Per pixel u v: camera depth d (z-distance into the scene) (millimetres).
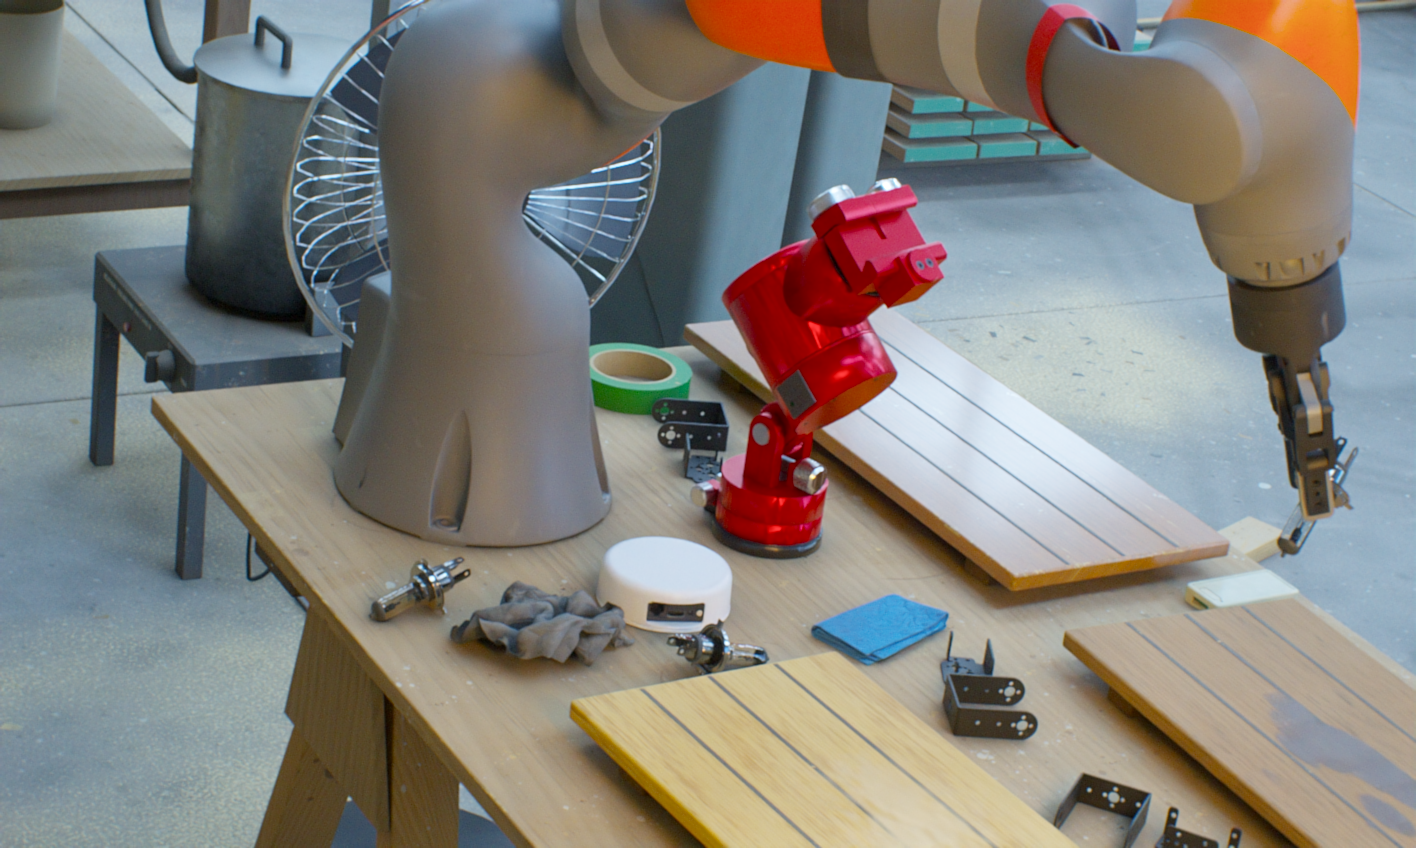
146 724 3661
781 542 2578
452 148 2419
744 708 2248
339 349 4000
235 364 3929
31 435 4385
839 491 2728
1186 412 5034
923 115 5824
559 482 2553
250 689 3777
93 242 5134
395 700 2297
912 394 2860
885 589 2554
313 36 4120
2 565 3996
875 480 2688
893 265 2432
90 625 3875
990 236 5738
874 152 4446
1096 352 5240
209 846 3425
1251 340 1939
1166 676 2380
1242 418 5041
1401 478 4886
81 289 4931
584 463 2578
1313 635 2481
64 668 3761
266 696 3766
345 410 2681
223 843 3435
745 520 2575
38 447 4351
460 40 2415
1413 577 4528
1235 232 1889
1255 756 2273
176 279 4153
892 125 5812
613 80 2293
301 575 2444
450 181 2431
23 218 5200
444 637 2375
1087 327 5349
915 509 2637
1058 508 2657
